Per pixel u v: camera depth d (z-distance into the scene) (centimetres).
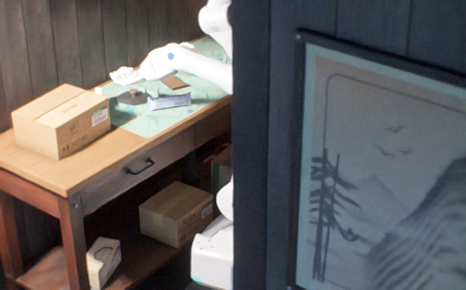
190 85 359.3
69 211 302.9
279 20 151.3
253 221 176.2
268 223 174.2
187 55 303.1
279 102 159.2
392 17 137.5
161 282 377.4
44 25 327.1
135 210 390.4
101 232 376.4
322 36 145.7
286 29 151.2
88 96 323.2
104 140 322.3
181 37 392.8
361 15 140.8
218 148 431.2
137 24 367.3
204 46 391.9
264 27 153.6
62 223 308.5
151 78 314.9
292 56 152.9
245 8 154.3
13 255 343.4
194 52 304.3
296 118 155.9
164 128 329.4
